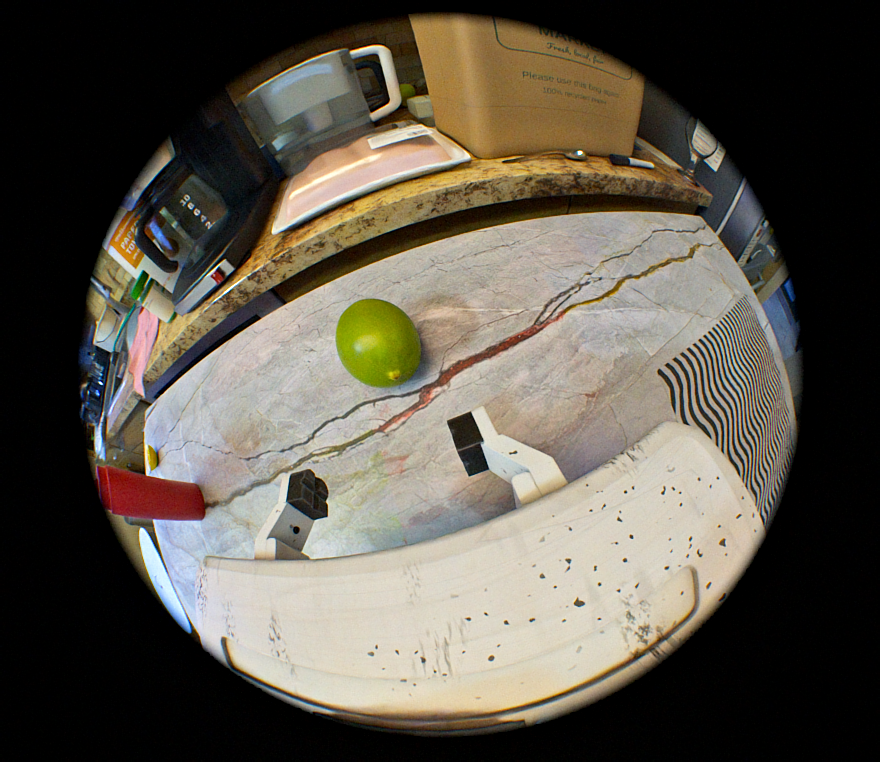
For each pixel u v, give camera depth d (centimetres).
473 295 22.9
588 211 33.0
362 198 25.3
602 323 20.3
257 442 21.3
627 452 5.5
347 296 25.0
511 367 20.3
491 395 19.8
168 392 27.1
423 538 16.9
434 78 18.3
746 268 32.9
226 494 19.9
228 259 23.1
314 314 25.0
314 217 25.6
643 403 17.5
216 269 21.9
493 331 21.5
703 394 16.1
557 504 5.2
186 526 18.8
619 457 5.5
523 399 19.4
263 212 26.9
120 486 7.2
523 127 20.7
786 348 67.8
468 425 9.2
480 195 25.8
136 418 37.2
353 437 20.2
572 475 16.9
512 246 24.3
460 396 20.1
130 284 41.8
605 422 17.7
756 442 11.9
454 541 5.4
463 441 8.7
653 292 20.6
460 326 22.1
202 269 21.9
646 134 29.5
